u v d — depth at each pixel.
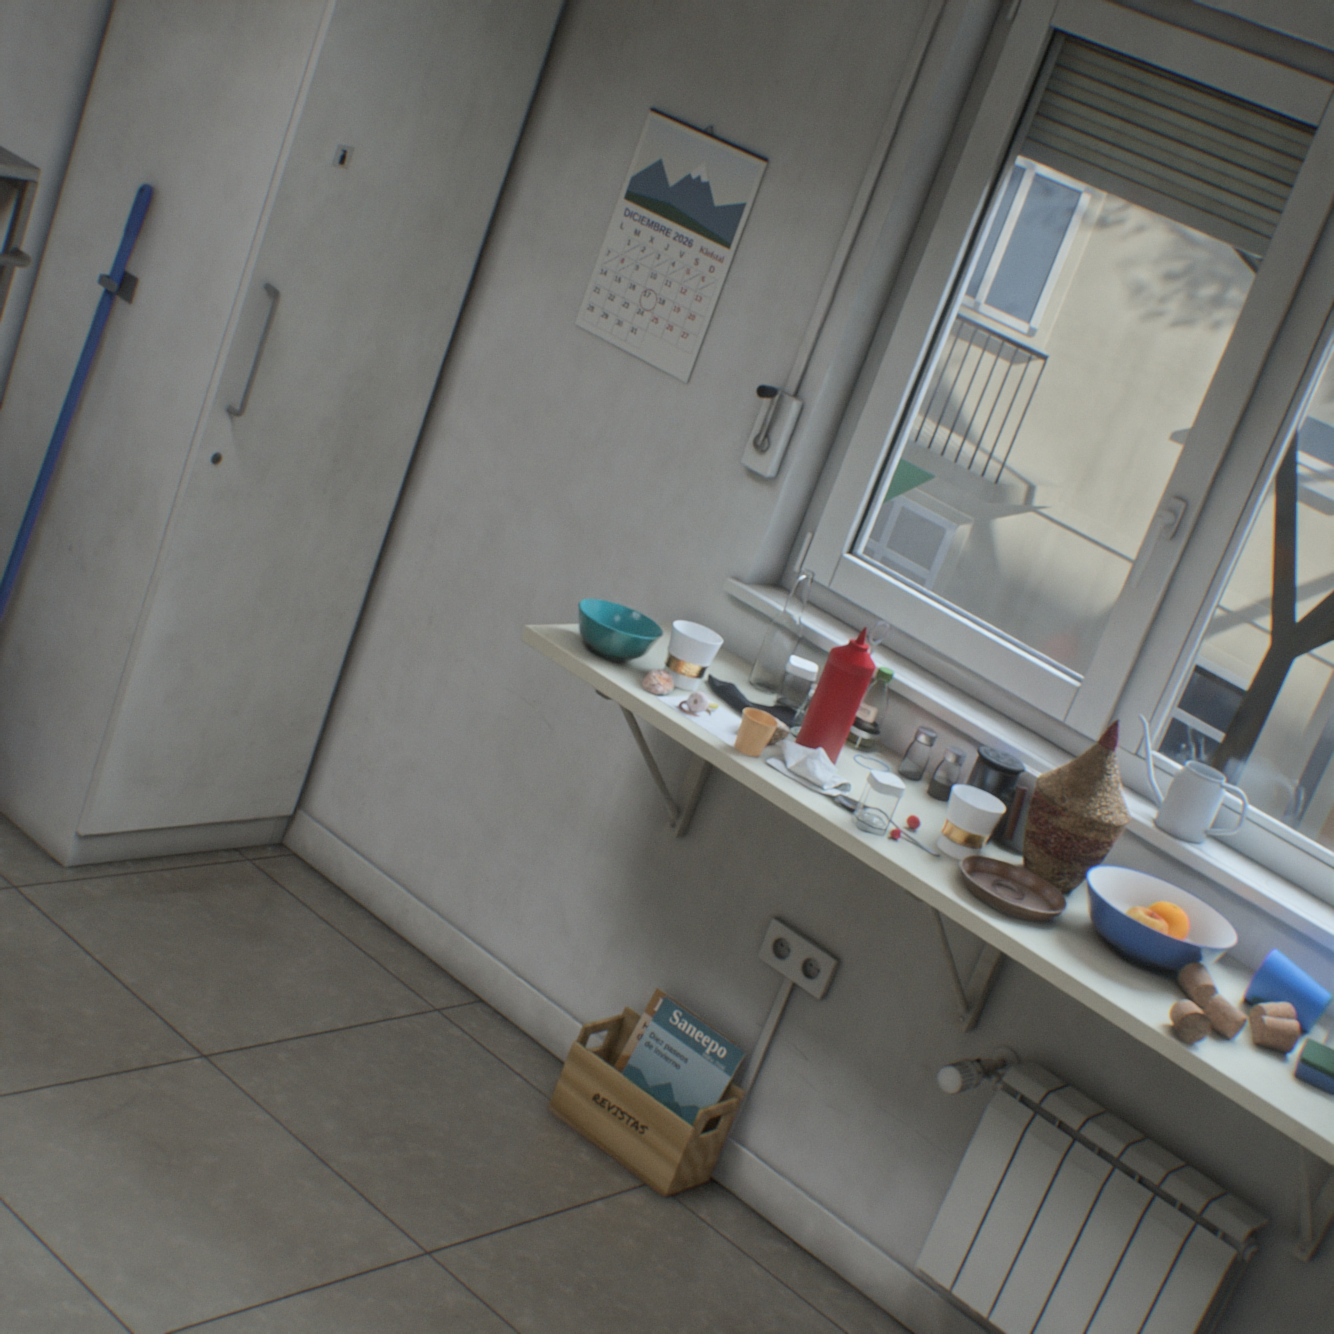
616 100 4.495
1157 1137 3.847
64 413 4.513
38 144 4.533
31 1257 3.465
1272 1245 3.725
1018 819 3.794
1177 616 3.912
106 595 4.544
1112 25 3.933
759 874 4.333
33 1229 3.530
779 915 4.308
